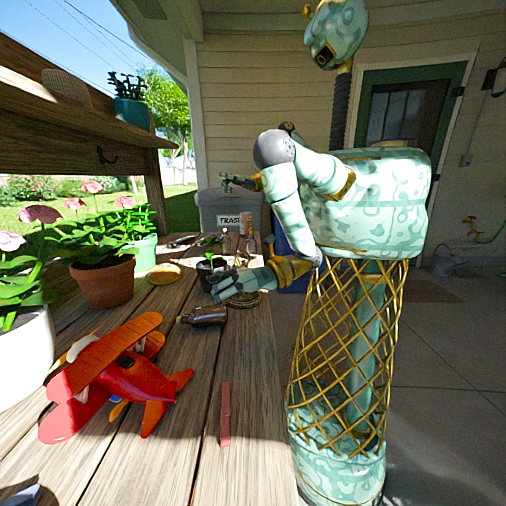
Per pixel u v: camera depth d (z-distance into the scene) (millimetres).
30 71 595
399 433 1161
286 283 453
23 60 583
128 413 328
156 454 283
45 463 287
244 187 857
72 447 298
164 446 289
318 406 1064
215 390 353
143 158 1105
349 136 2543
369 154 614
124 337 349
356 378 888
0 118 521
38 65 616
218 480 259
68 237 522
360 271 715
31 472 282
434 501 967
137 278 728
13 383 340
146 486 259
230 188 809
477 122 2561
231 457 276
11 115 541
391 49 2378
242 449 283
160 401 325
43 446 303
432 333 1826
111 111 882
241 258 885
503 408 1314
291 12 2244
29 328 342
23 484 273
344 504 868
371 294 783
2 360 323
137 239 805
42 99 437
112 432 309
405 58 2404
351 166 624
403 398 1322
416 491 985
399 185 613
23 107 502
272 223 2414
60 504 255
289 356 1582
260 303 577
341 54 619
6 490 271
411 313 2065
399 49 2382
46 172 605
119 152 913
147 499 250
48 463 287
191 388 357
